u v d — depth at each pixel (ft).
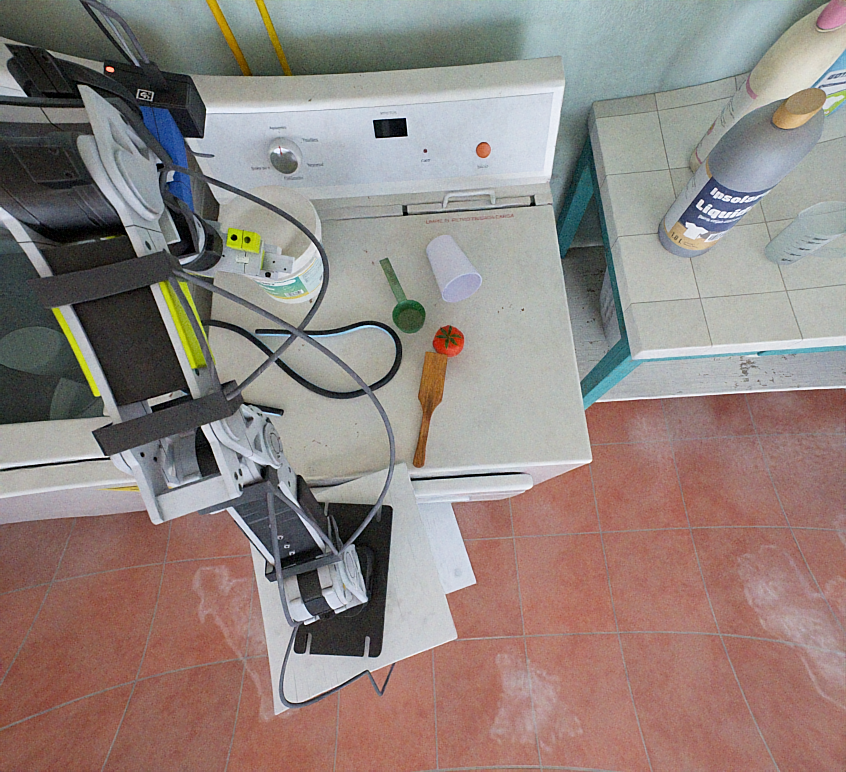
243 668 4.975
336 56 3.038
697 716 4.774
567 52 3.118
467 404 2.675
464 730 4.753
